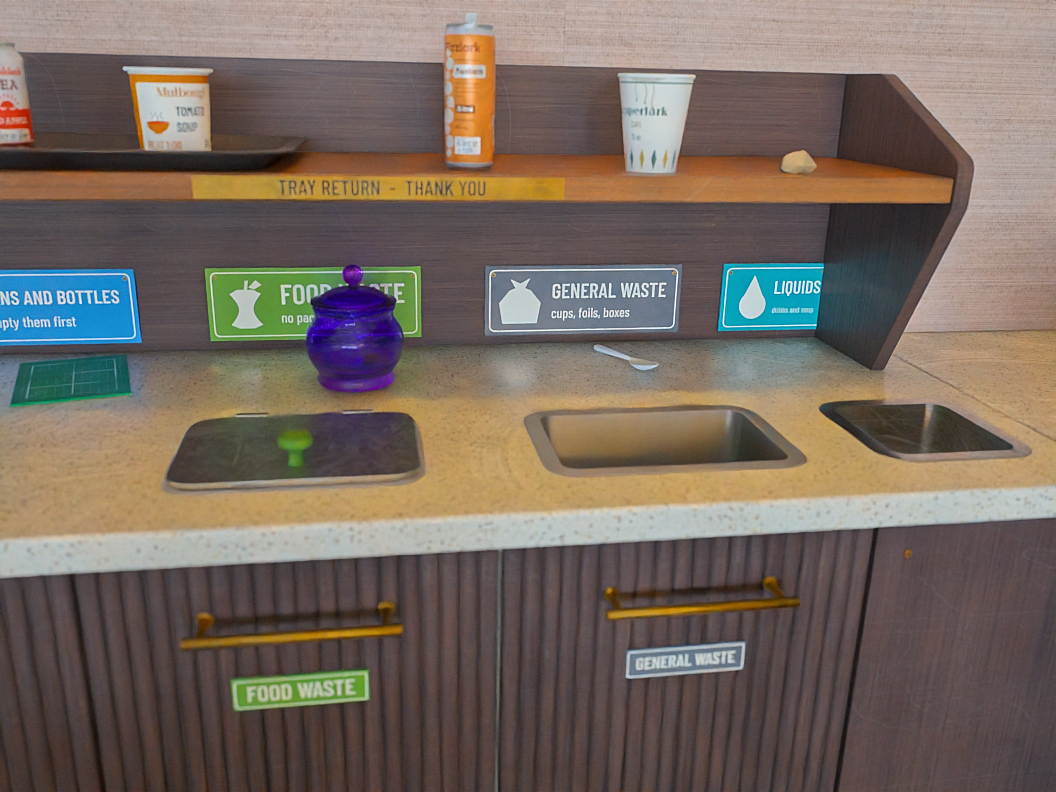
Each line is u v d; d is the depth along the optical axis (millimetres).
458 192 1032
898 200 1120
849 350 1384
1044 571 1027
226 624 889
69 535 805
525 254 1378
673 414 1139
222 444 984
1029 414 1163
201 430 1021
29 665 870
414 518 851
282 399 1152
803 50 1371
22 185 960
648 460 1154
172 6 1221
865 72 1396
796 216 1427
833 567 986
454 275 1371
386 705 947
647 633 970
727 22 1341
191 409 1111
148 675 893
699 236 1412
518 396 1184
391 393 1184
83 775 915
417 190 1024
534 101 1311
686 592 961
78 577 851
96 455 972
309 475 913
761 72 1349
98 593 861
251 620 893
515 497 898
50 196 968
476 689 959
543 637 951
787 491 925
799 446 1042
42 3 1196
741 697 1015
